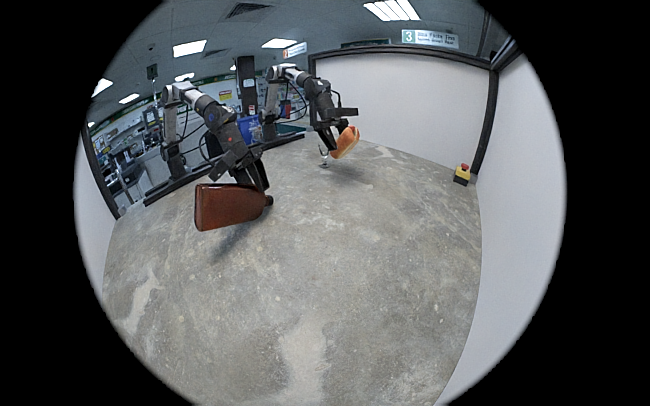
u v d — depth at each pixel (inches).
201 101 11.74
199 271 10.13
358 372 5.01
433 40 44.12
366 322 7.67
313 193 19.19
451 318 6.42
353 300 9.03
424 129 25.99
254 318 7.83
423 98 23.23
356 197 18.36
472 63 12.46
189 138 81.76
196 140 86.09
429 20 35.34
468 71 14.45
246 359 5.41
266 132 32.24
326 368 5.38
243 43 77.73
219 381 3.59
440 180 21.42
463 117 19.39
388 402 2.89
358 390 3.99
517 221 5.70
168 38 29.59
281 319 7.97
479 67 12.35
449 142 23.41
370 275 10.50
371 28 63.76
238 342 6.26
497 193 10.70
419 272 10.11
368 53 25.26
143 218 14.55
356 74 29.76
